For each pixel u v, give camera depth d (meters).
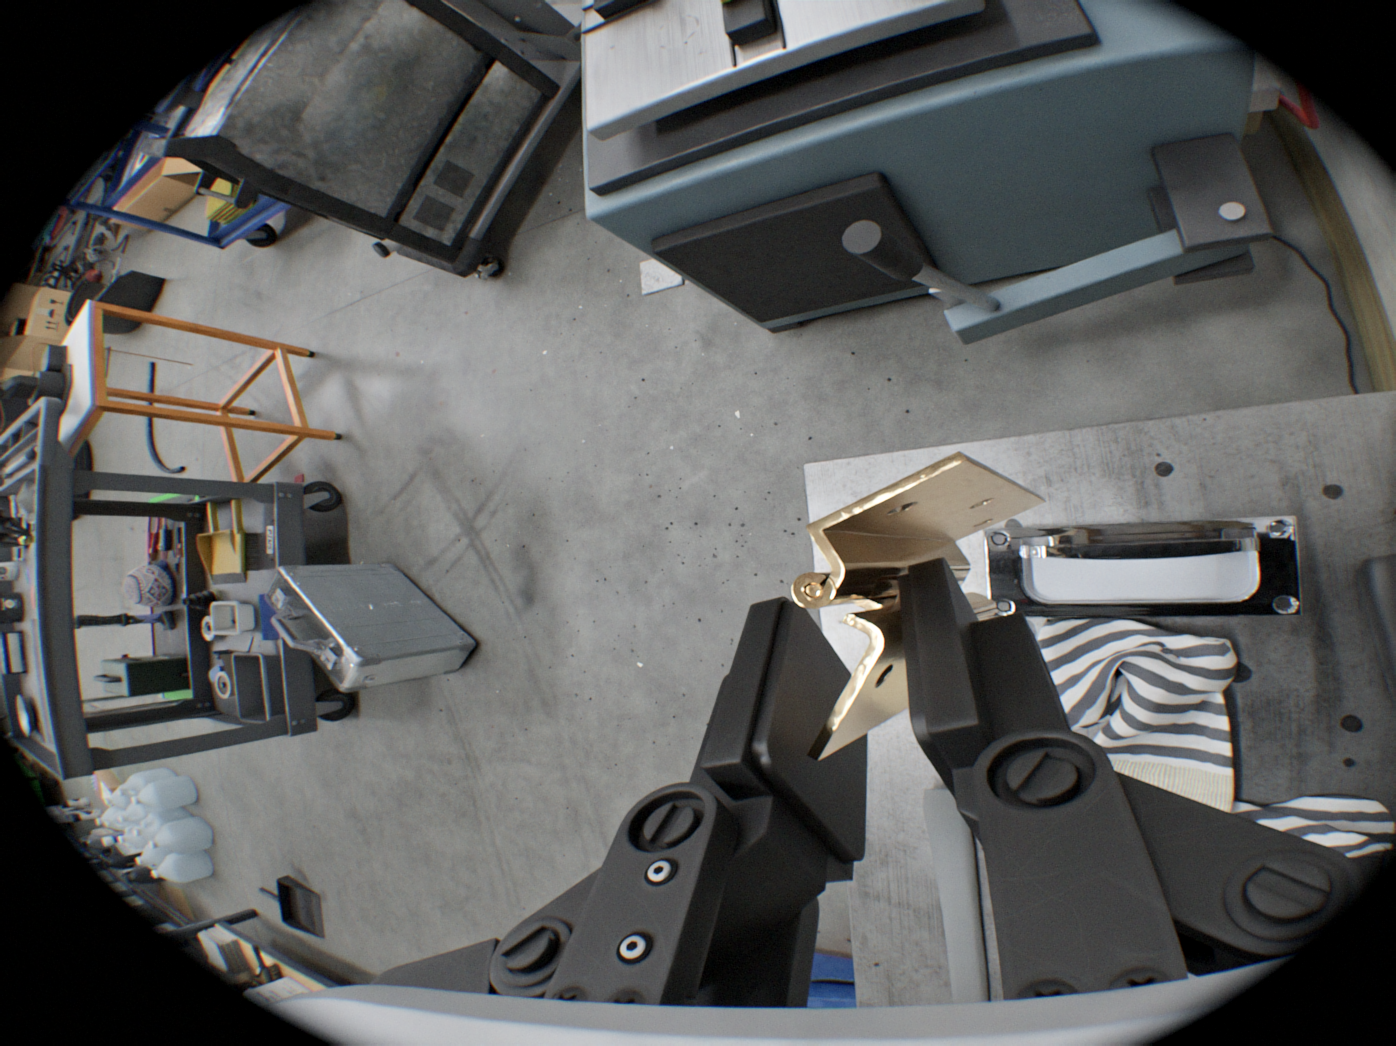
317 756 2.087
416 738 1.854
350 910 2.005
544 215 1.740
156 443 2.813
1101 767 0.054
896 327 1.289
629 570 1.544
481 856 1.722
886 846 0.394
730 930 0.068
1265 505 0.317
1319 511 0.306
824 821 0.078
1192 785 0.314
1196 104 0.647
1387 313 0.810
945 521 0.108
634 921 0.058
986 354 1.210
